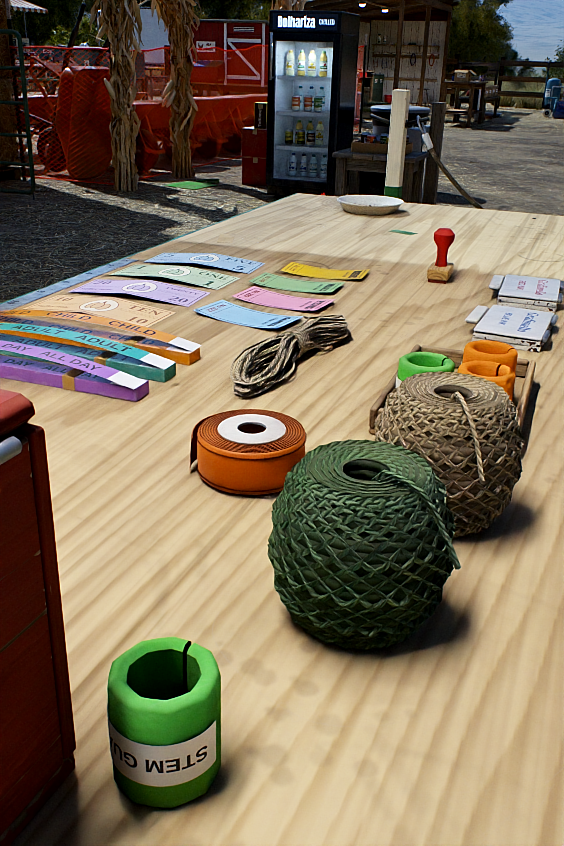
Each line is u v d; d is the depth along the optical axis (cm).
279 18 621.0
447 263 108.9
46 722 29.7
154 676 32.3
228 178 785.0
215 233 132.1
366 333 85.7
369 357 78.8
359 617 37.5
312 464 39.2
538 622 41.9
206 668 30.7
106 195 669.3
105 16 631.5
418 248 125.9
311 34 616.7
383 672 38.1
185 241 125.7
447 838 30.1
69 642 39.4
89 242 501.0
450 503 47.0
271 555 40.3
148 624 40.9
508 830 30.5
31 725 28.8
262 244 125.3
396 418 47.5
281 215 149.1
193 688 29.9
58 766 31.0
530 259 121.1
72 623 40.8
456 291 102.7
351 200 160.1
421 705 36.3
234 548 47.4
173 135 766.1
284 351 72.8
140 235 525.0
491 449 46.1
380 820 30.7
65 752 31.4
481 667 38.7
